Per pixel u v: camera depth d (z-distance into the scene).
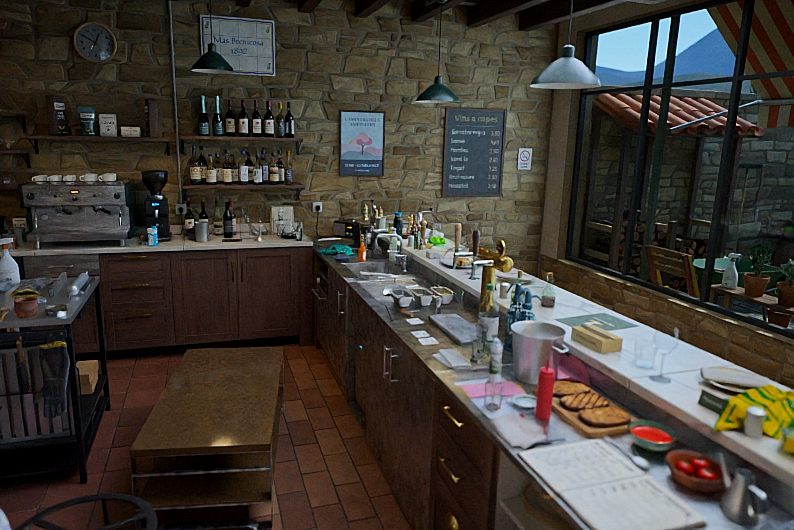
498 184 5.774
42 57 4.370
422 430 2.456
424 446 2.441
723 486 1.577
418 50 5.255
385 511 2.786
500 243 2.610
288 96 4.993
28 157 4.472
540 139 5.837
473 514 2.019
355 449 3.330
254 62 4.825
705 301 4.240
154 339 4.538
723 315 4.062
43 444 2.846
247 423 2.710
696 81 4.215
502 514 1.889
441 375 2.266
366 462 3.201
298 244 4.702
